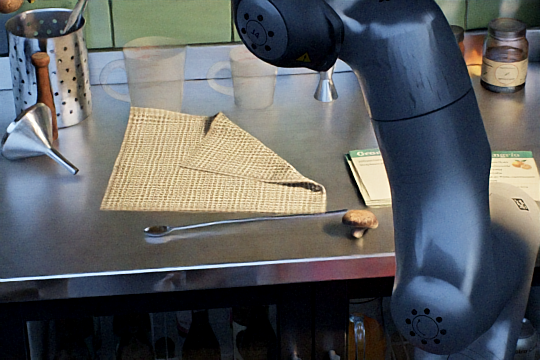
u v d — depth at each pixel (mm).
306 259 1807
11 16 2214
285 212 1906
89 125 2151
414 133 1343
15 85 2128
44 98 2069
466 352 1471
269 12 1320
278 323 1911
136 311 1870
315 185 1963
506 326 1477
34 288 1781
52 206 1930
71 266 1793
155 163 2034
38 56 2041
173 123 2148
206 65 2285
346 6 1338
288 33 1320
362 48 1339
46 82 2059
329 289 1887
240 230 1870
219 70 2292
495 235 1406
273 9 1318
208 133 2112
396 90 1330
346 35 1340
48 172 2017
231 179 1990
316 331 1920
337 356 1900
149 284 1798
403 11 1320
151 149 2073
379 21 1323
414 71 1321
